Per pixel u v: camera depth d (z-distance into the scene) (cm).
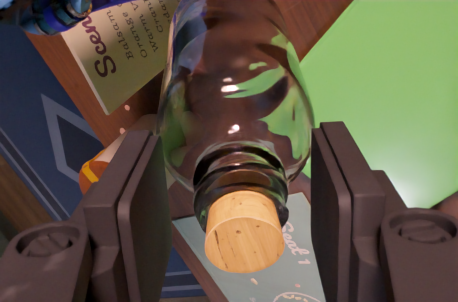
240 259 9.9
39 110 223.3
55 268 7.1
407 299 6.1
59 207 262.4
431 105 39.8
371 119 42.9
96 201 8.5
